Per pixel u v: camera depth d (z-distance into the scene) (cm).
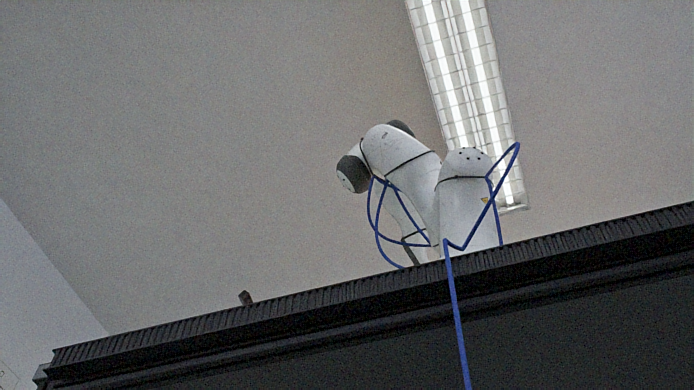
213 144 290.1
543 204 306.3
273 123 283.3
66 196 308.5
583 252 89.7
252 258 329.3
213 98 276.7
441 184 127.8
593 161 291.8
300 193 305.0
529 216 310.6
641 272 88.9
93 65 268.7
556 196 303.5
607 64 264.5
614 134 283.5
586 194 302.5
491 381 108.4
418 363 106.0
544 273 93.3
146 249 327.0
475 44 254.3
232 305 349.2
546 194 302.9
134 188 305.0
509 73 267.5
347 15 254.4
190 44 262.6
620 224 90.5
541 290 91.2
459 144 285.3
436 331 101.5
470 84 261.9
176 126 285.0
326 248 324.6
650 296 96.3
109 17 256.6
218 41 261.6
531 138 285.4
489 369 106.6
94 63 268.2
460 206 122.6
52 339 319.8
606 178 297.1
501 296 92.5
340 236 319.9
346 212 311.1
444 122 273.3
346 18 255.1
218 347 103.2
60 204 311.3
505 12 252.6
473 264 93.7
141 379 104.2
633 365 105.4
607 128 281.8
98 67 269.2
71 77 272.1
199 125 284.5
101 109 280.7
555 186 300.2
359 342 98.2
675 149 287.4
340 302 96.2
